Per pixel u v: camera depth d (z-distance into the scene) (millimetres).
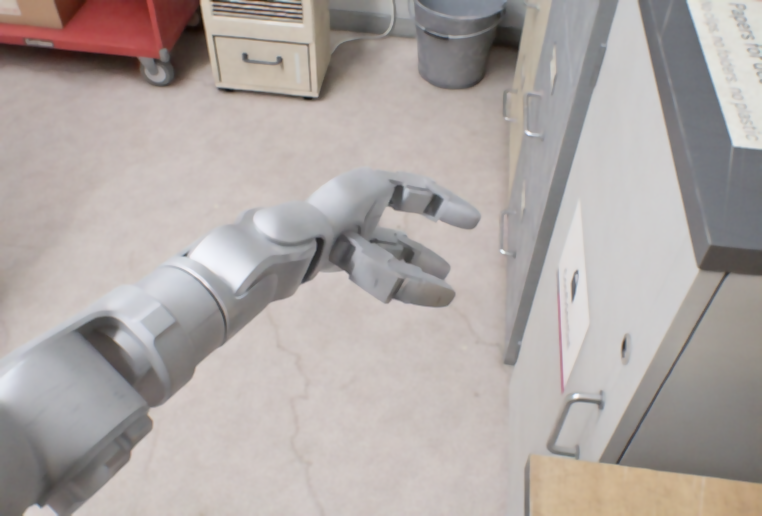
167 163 1921
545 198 1177
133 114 2063
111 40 2046
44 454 302
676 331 536
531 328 1228
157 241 1725
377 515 1283
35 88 2135
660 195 591
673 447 653
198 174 1895
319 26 2012
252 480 1321
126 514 1271
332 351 1522
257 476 1327
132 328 364
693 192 503
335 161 1948
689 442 643
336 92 2168
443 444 1382
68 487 317
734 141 537
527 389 1193
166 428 1388
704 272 487
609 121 812
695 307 514
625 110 744
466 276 1678
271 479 1323
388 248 602
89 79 2175
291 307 1600
